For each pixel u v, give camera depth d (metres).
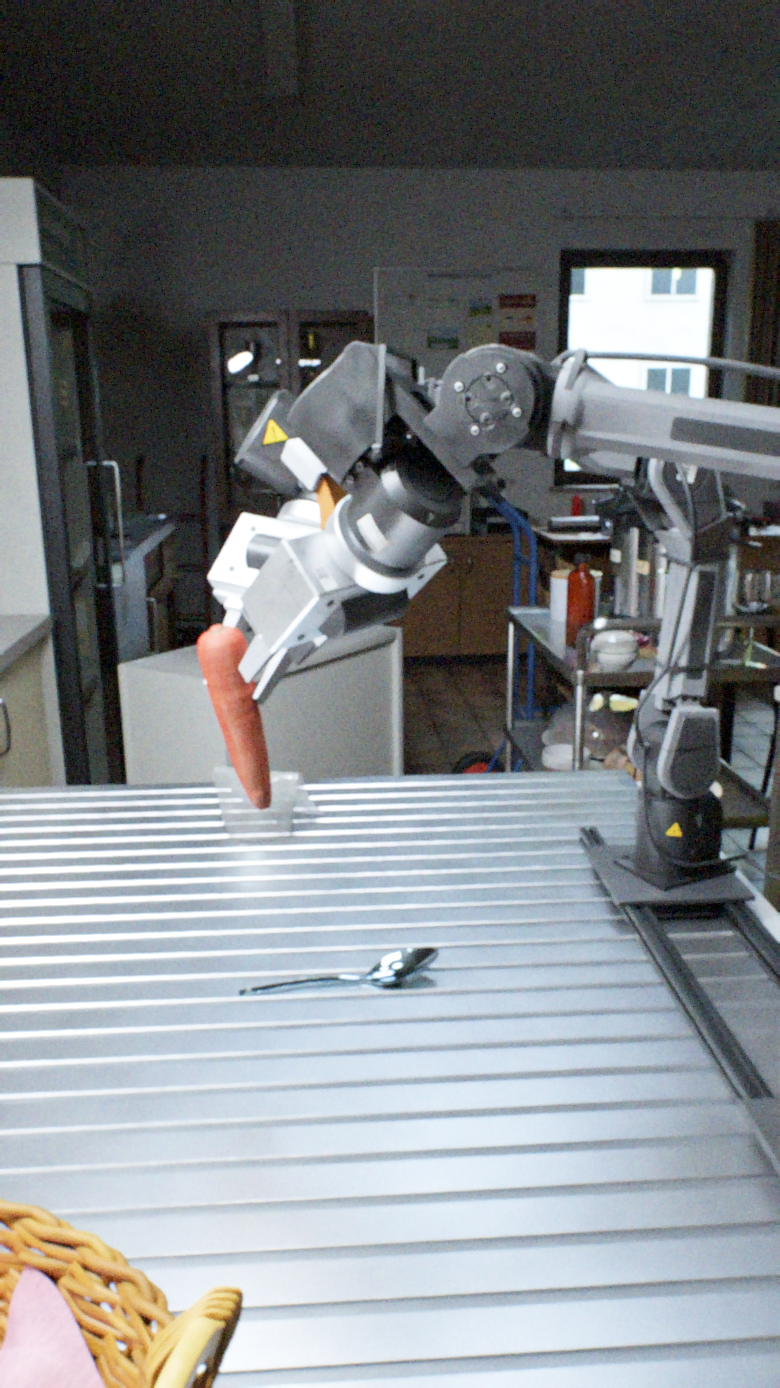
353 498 0.651
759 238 5.883
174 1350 0.402
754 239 5.841
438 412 0.602
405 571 0.679
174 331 5.813
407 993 0.918
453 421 0.601
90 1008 0.903
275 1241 0.640
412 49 3.857
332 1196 0.676
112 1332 0.486
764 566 5.598
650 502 1.023
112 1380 0.475
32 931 1.032
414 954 0.953
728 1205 0.665
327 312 5.535
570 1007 0.890
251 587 0.695
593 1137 0.729
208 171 5.623
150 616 4.170
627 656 2.137
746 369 0.557
